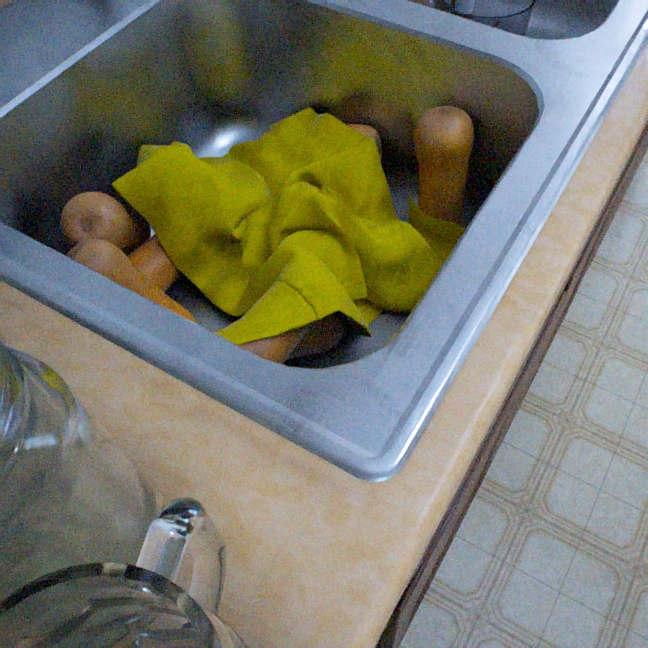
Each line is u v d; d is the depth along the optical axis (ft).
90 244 1.681
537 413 4.552
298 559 1.063
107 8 1.926
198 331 1.294
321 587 1.039
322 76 2.164
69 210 1.762
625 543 4.063
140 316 1.313
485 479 4.287
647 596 3.890
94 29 1.866
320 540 1.080
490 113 1.937
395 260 1.945
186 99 2.255
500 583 3.929
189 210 1.900
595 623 3.807
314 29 2.039
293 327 1.646
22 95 1.708
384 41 1.943
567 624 3.804
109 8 1.926
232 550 1.070
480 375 1.254
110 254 1.690
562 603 3.867
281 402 1.210
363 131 2.146
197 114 2.336
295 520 1.098
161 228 1.932
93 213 1.765
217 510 1.106
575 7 2.820
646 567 3.983
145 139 2.161
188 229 1.920
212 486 1.129
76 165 1.953
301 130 2.208
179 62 2.155
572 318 4.994
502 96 1.870
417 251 1.997
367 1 1.950
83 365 1.259
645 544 4.060
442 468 1.150
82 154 1.956
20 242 1.419
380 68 2.022
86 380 1.241
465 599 3.877
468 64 1.858
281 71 2.240
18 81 1.732
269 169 2.182
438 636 3.765
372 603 1.027
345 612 1.019
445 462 1.157
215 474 1.141
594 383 4.685
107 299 1.336
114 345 1.285
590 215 1.495
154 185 1.852
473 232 1.442
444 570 3.968
